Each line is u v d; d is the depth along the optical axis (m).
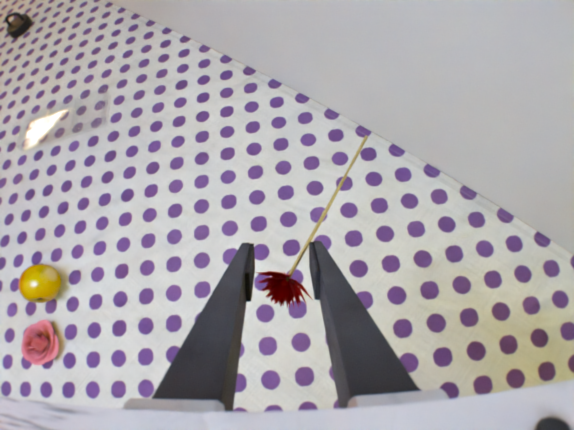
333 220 0.539
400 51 0.415
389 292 0.491
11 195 0.648
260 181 0.579
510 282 0.472
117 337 0.517
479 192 0.519
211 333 0.116
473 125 0.429
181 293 0.529
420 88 0.441
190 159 0.613
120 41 0.764
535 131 0.370
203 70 0.687
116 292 0.543
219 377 0.097
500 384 0.427
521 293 0.464
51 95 0.736
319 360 0.471
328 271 0.158
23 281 0.510
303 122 0.610
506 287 0.470
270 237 0.543
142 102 0.680
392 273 0.500
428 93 0.439
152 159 0.625
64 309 0.544
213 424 0.063
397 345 0.464
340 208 0.545
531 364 0.429
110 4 0.833
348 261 0.514
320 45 0.499
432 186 0.538
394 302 0.485
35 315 0.547
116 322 0.526
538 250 0.481
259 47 0.599
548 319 0.446
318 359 0.471
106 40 0.775
